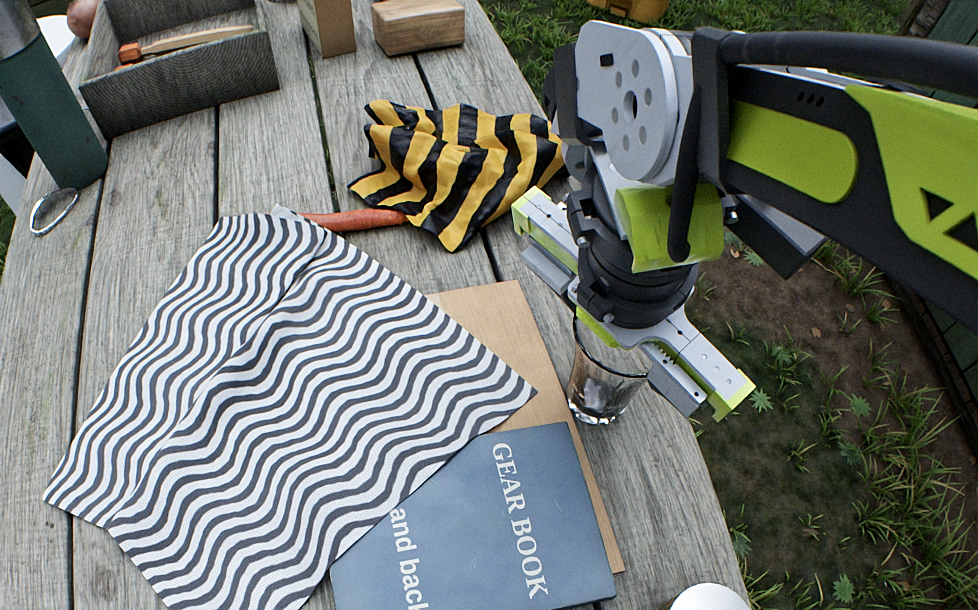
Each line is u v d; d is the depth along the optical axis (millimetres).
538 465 456
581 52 184
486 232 548
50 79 454
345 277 528
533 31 1722
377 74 632
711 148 130
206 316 517
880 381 1336
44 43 426
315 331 508
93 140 555
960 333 1177
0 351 527
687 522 461
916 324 1382
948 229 73
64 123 504
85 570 460
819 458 1274
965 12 796
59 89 472
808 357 1352
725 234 1464
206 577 455
